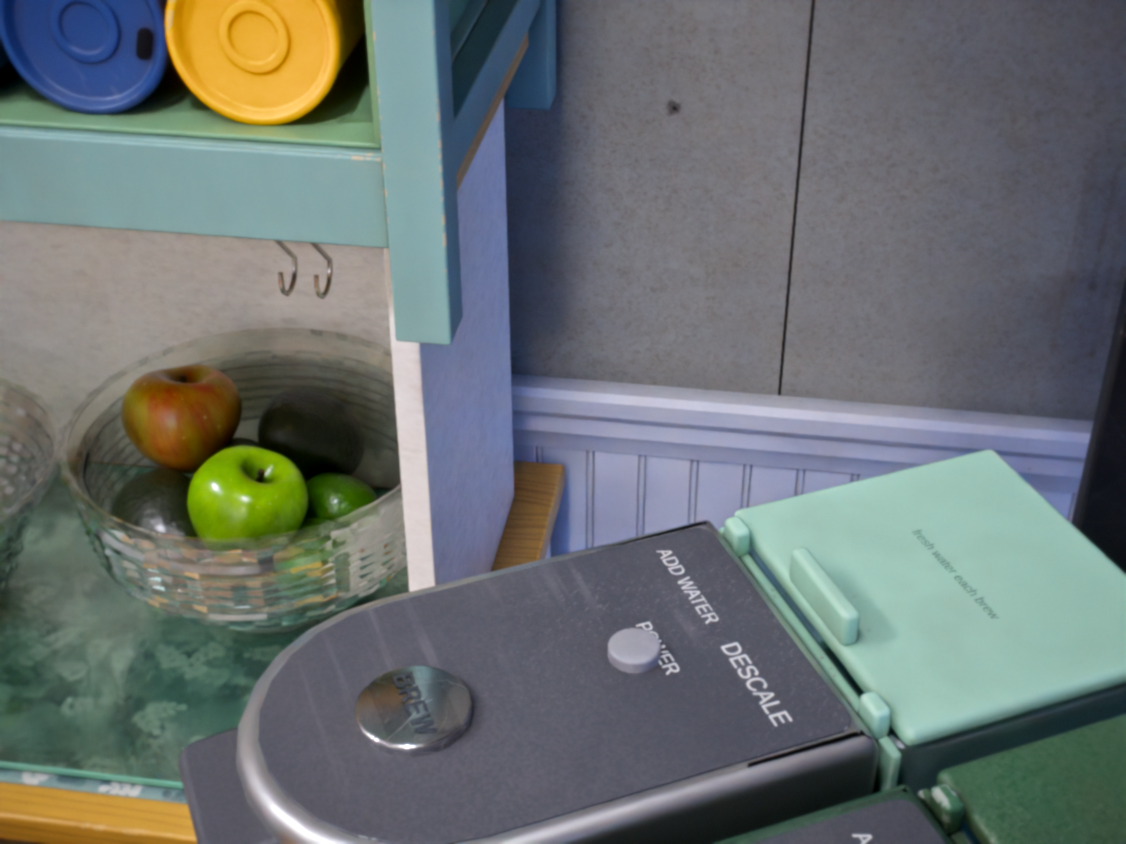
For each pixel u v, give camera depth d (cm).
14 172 78.3
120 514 101.8
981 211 108.8
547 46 101.4
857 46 103.8
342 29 75.2
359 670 47.4
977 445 116.6
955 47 102.8
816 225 111.3
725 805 43.9
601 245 114.9
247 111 76.9
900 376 117.0
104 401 119.9
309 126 76.8
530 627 48.9
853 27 103.1
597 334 119.1
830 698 46.3
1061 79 102.9
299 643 48.6
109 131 77.0
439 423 90.5
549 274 116.9
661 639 48.4
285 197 76.6
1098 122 104.0
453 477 95.8
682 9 104.3
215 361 116.2
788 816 45.2
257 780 44.0
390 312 83.1
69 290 114.7
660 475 124.7
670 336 118.2
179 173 76.8
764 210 111.3
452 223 77.2
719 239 113.1
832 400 119.0
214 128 76.6
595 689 46.7
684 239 113.6
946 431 116.4
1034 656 48.0
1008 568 51.4
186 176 76.8
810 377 118.2
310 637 48.7
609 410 120.1
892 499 54.5
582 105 109.1
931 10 101.7
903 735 45.6
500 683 46.9
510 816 42.6
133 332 115.9
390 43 70.9
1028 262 110.3
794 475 122.6
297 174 75.8
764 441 120.1
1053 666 47.6
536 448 125.3
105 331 116.2
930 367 116.1
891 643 48.5
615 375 120.9
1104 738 45.1
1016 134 105.4
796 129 107.6
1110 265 109.5
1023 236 109.3
